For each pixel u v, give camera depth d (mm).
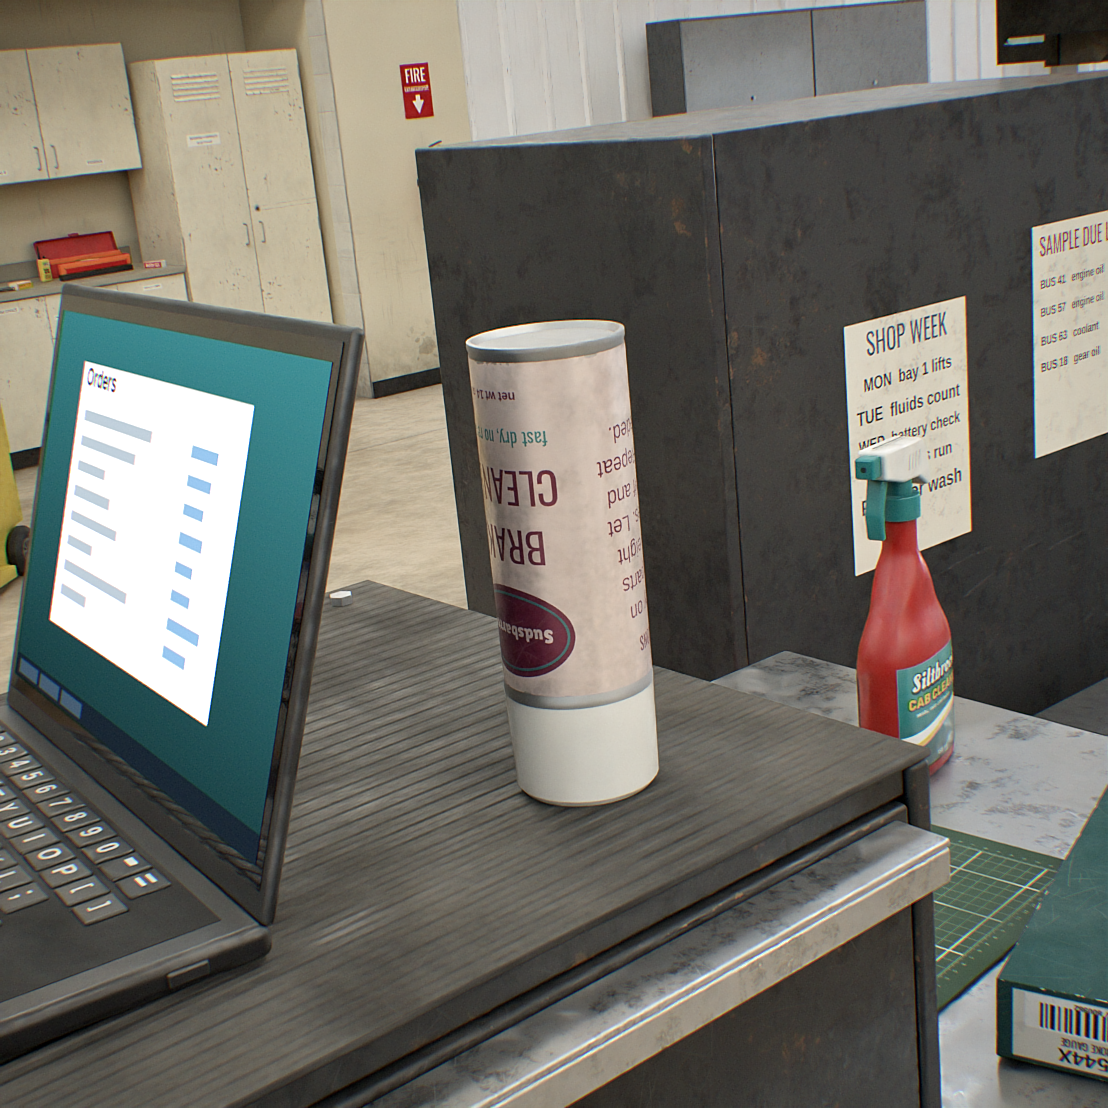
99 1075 565
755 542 1753
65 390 845
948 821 1244
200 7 9609
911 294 1852
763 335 1712
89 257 9188
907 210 1825
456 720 844
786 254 1715
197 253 9150
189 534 703
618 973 643
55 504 845
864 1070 761
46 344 8667
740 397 1704
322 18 9143
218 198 9180
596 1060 604
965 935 1080
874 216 1792
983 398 1966
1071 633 2165
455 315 1992
